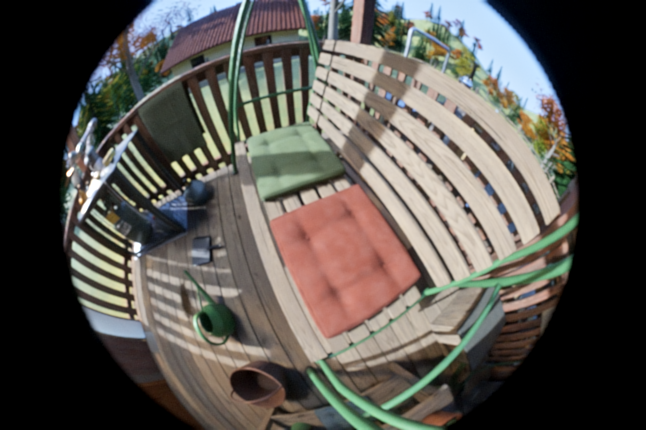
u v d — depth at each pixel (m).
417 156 0.412
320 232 0.537
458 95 0.228
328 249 0.498
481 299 0.434
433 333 0.632
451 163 0.317
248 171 0.731
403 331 0.679
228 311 0.716
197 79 0.596
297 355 0.621
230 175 1.291
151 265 0.783
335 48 0.517
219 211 1.100
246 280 0.853
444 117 0.291
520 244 0.326
